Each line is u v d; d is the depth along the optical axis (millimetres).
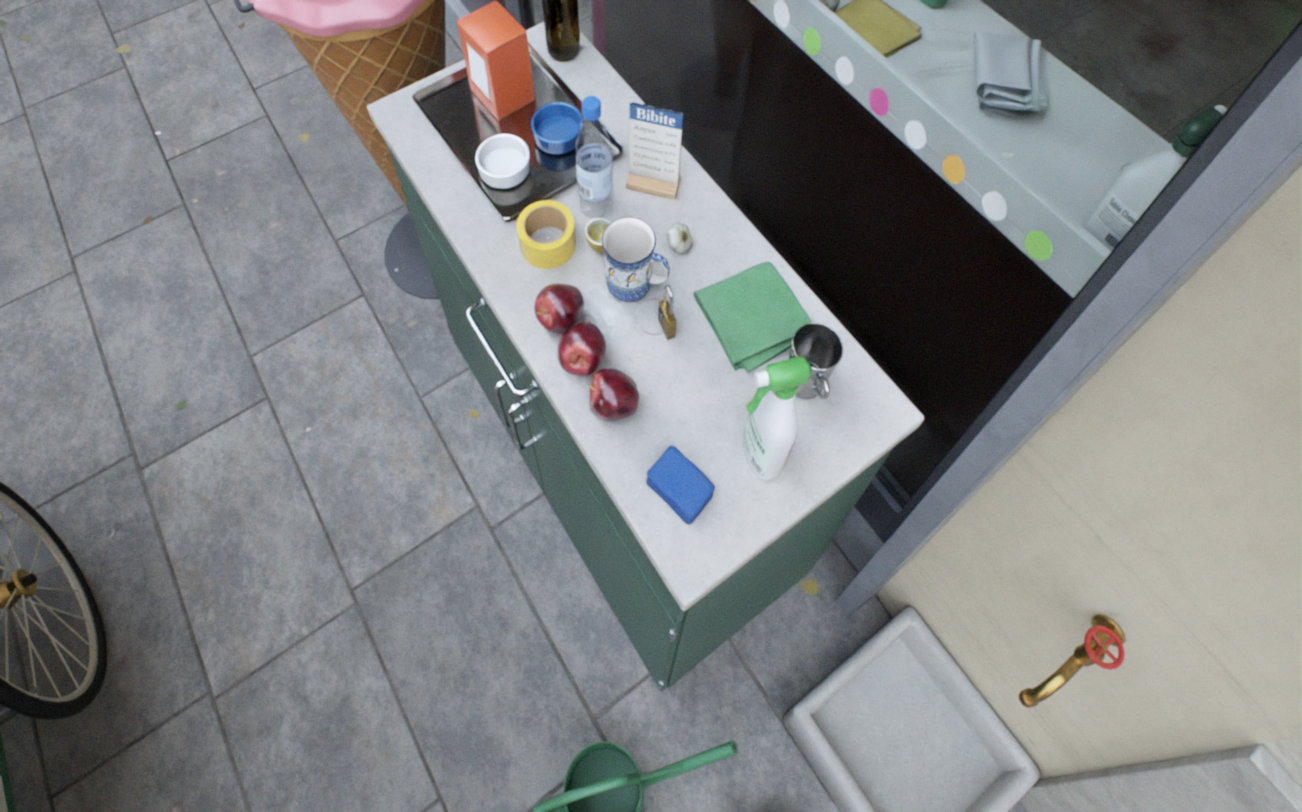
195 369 2240
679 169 1375
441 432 2137
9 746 1753
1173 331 891
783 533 1072
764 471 1053
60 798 1702
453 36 2959
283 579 1938
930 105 1322
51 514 2024
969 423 1620
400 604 1907
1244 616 985
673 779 1716
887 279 1640
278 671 1830
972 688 1662
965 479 1209
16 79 2851
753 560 1171
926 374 1672
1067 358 922
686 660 1539
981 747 1697
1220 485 929
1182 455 956
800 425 1126
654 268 1268
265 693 1806
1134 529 1079
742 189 1992
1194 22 2976
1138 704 1240
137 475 2077
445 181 1364
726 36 1749
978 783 1663
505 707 1790
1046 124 1397
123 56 2911
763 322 1201
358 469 2084
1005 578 1401
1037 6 3029
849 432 1120
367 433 2137
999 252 1337
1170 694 1166
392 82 1723
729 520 1056
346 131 2712
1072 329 896
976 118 1405
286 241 2471
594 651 1850
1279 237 749
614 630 1874
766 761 1732
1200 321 857
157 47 2935
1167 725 1203
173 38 2960
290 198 2560
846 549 1969
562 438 1288
